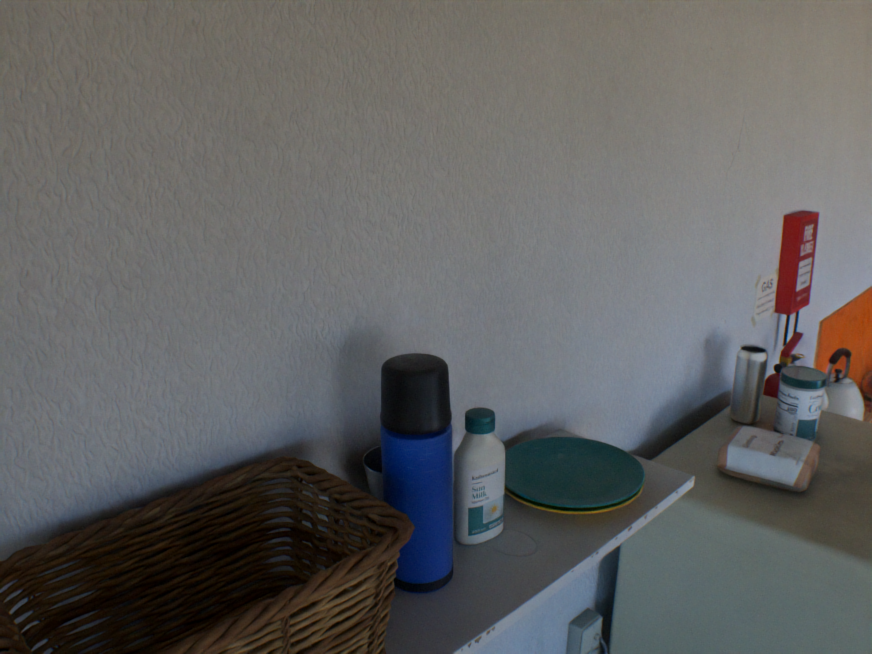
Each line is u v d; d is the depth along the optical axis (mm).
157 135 612
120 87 579
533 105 964
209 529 688
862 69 2094
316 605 548
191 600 677
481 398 1005
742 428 1299
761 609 1097
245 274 705
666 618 1249
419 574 740
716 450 1343
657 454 1457
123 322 624
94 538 602
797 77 1665
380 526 638
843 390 1923
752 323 1711
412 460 702
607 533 856
